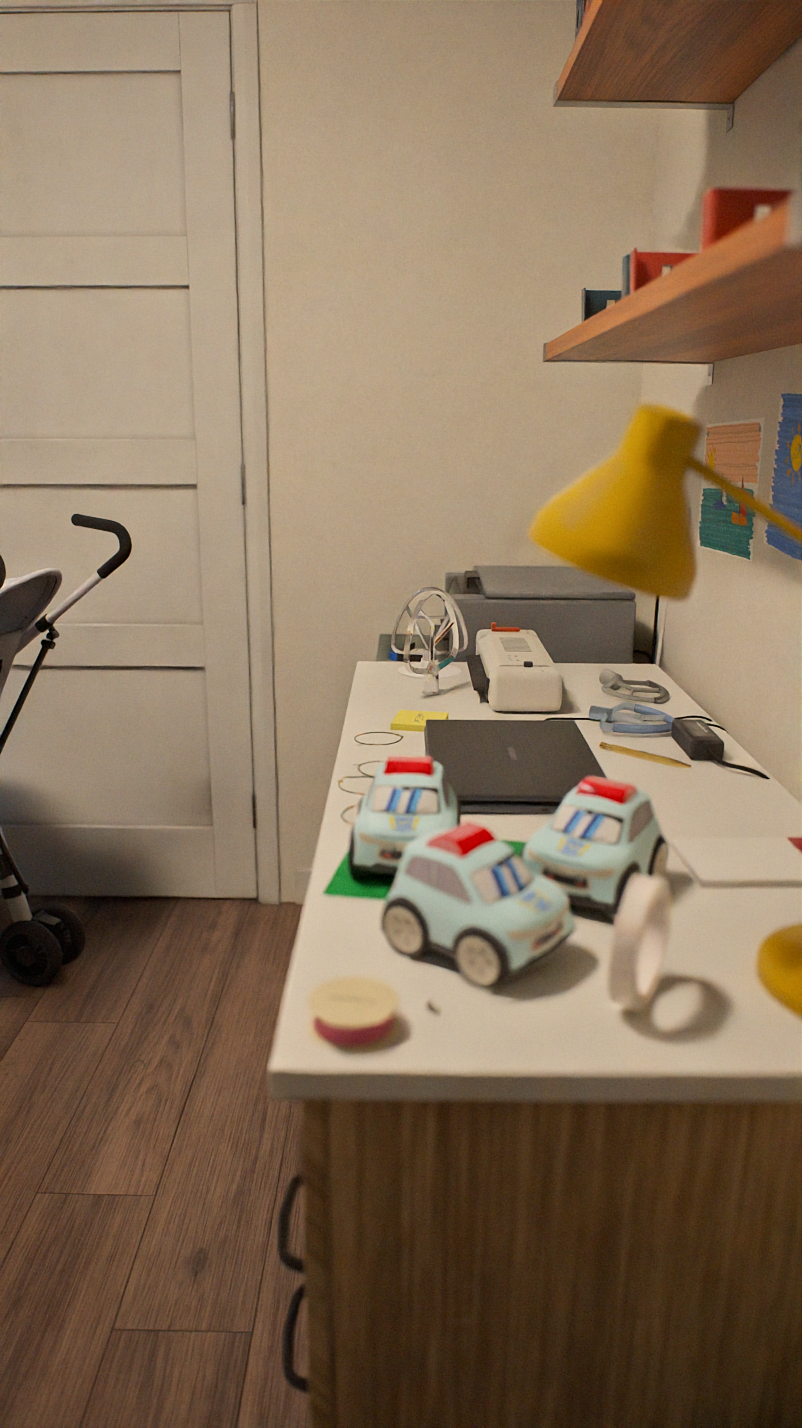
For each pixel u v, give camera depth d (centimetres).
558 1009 77.4
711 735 137.2
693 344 135.8
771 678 143.3
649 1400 79.5
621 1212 74.3
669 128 200.3
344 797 121.5
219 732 247.6
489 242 216.6
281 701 245.2
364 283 219.0
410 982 81.1
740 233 70.5
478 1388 79.2
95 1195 159.3
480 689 161.6
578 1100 70.6
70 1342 133.1
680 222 192.3
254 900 260.4
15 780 253.0
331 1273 76.1
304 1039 73.4
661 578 73.5
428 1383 79.1
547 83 207.9
